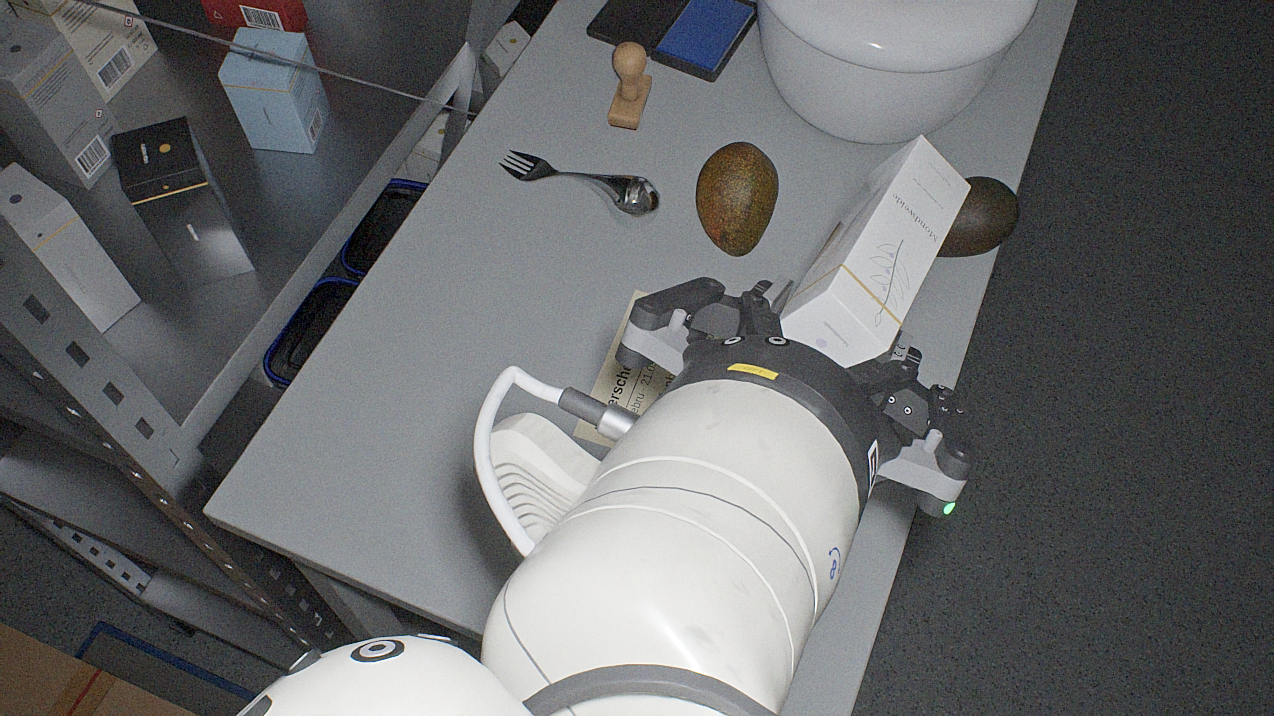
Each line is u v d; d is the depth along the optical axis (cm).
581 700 22.0
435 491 80.6
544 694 21.0
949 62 84.8
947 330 89.2
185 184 73.5
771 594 23.6
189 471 78.8
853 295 44.1
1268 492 180.5
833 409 31.3
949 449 36.7
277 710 15.6
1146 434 185.7
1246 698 162.6
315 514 79.5
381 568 77.4
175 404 77.3
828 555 27.3
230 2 94.4
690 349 37.5
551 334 88.1
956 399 40.8
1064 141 220.8
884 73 86.3
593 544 22.8
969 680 163.0
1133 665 164.8
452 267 91.4
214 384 78.4
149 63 94.8
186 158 73.1
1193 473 182.0
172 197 74.0
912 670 163.6
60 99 81.2
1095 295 200.8
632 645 21.4
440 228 93.5
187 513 80.5
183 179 73.1
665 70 104.1
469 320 88.6
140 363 78.9
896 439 36.5
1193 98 228.0
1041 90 103.9
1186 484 180.9
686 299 40.5
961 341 88.7
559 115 100.7
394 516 79.5
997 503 178.3
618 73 96.4
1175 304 200.2
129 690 124.7
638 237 93.5
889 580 77.9
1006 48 89.3
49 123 81.0
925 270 47.6
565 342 87.7
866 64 85.2
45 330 60.2
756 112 101.5
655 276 91.4
